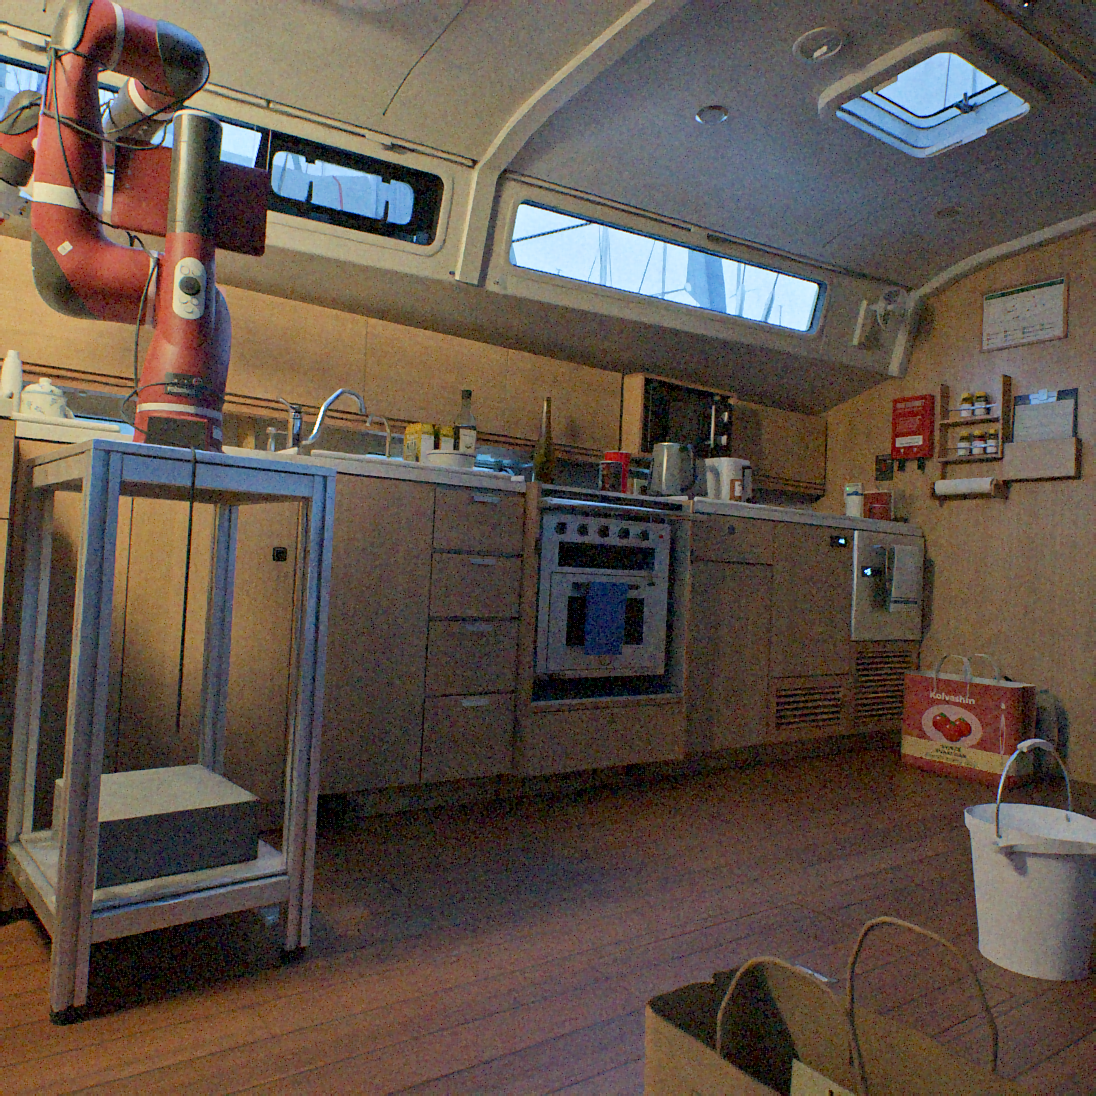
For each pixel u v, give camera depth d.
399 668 2.235
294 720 1.440
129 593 1.865
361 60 2.199
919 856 2.134
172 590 1.915
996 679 3.127
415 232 2.626
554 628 2.513
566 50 2.187
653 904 1.739
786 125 2.537
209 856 1.408
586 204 2.840
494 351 2.992
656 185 2.811
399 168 2.542
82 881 1.213
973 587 3.458
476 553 2.390
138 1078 1.084
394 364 2.772
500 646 2.414
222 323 1.543
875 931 1.657
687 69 2.270
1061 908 1.476
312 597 1.435
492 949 1.499
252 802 1.455
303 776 1.426
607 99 2.395
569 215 2.851
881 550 3.436
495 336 3.029
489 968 1.427
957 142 2.586
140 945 1.450
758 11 2.052
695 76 2.300
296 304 2.587
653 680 2.868
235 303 2.484
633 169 2.725
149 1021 1.217
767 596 3.065
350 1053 1.162
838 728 3.297
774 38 2.150
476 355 2.950
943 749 3.087
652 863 1.987
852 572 3.352
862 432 3.914
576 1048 1.200
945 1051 0.677
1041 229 3.257
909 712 3.203
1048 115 2.497
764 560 3.056
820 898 1.817
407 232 2.614
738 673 2.978
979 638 3.426
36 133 1.718
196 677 1.945
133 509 1.871
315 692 1.440
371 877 1.813
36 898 1.318
